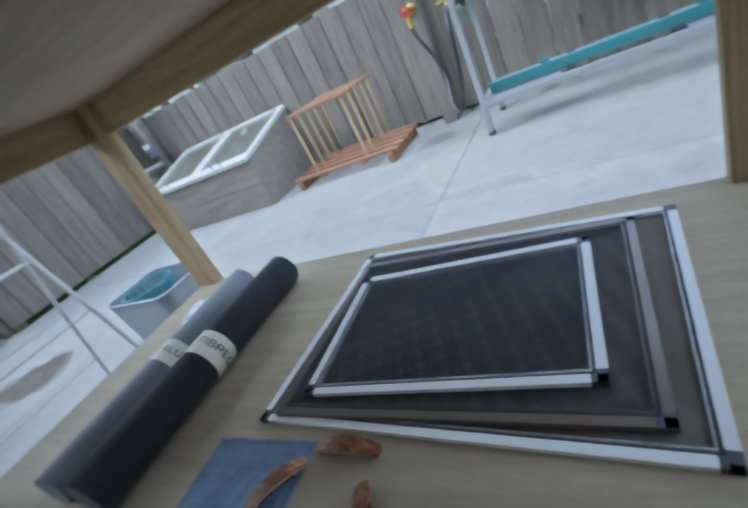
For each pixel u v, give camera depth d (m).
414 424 0.550
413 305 0.743
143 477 0.706
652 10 2.134
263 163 2.891
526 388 0.508
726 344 0.466
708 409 0.411
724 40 0.587
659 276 0.588
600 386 0.470
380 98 2.901
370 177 2.479
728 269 0.548
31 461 0.914
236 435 0.694
